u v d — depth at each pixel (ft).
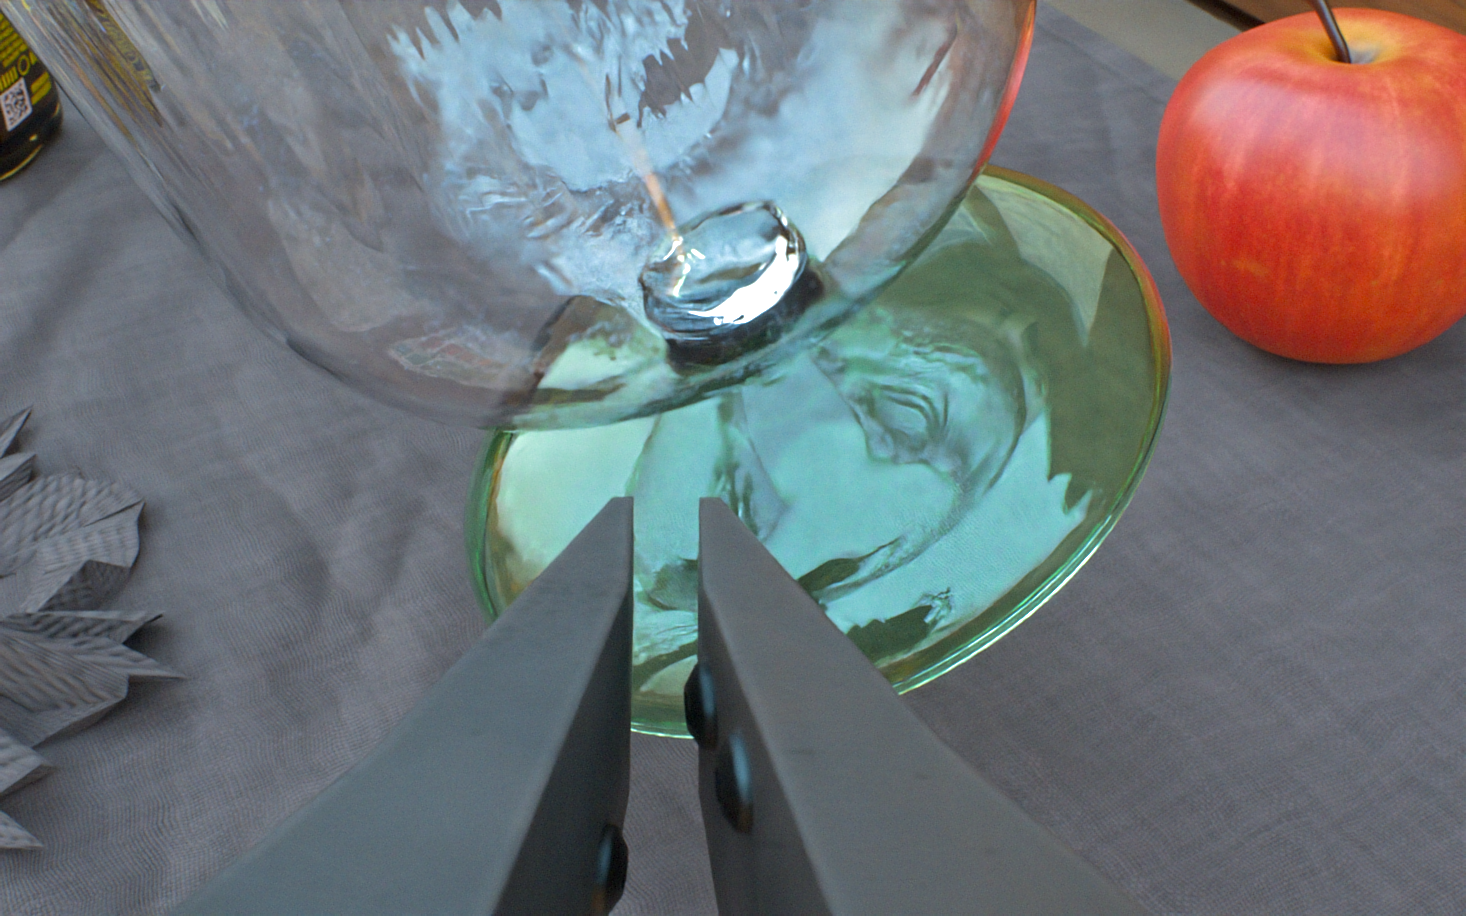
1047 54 1.413
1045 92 1.362
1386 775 0.820
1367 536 0.951
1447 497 0.976
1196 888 0.772
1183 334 1.104
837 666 0.327
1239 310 1.016
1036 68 1.394
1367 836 0.792
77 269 1.187
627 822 0.805
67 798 0.822
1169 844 0.791
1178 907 0.764
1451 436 1.018
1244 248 0.976
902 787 0.286
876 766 0.292
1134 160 1.276
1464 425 1.026
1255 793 0.813
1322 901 0.765
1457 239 0.942
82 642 0.886
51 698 0.856
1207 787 0.816
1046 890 0.259
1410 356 1.080
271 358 1.101
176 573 0.944
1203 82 0.996
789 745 0.298
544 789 0.284
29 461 1.001
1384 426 1.027
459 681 0.317
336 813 0.274
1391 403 1.044
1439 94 0.934
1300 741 0.837
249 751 0.843
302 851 0.264
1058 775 0.824
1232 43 1.017
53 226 1.232
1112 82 1.373
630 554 0.378
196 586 0.936
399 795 0.280
